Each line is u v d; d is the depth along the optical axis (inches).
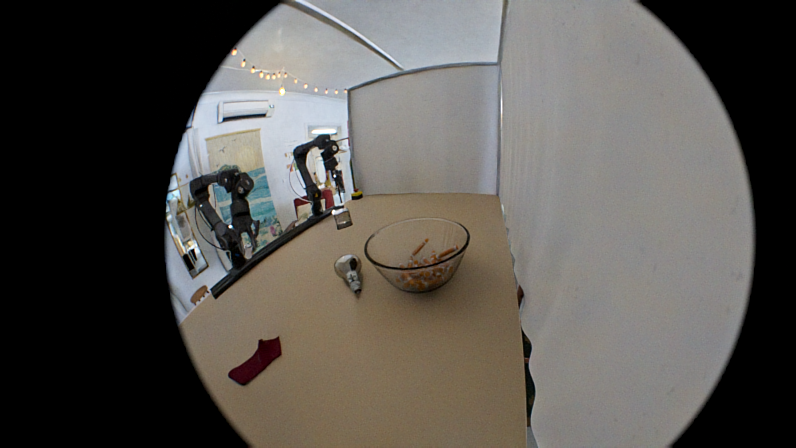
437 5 26.73
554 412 4.37
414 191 49.46
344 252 21.43
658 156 2.07
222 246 11.35
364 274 17.55
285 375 6.38
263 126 49.32
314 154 233.46
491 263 19.43
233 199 10.39
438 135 40.98
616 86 2.53
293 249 21.86
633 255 3.12
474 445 5.08
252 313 9.77
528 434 20.58
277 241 22.75
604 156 3.90
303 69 41.33
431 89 35.11
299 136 77.86
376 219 31.86
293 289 14.18
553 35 4.50
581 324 5.12
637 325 2.36
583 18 2.30
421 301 14.60
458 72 32.27
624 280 3.36
